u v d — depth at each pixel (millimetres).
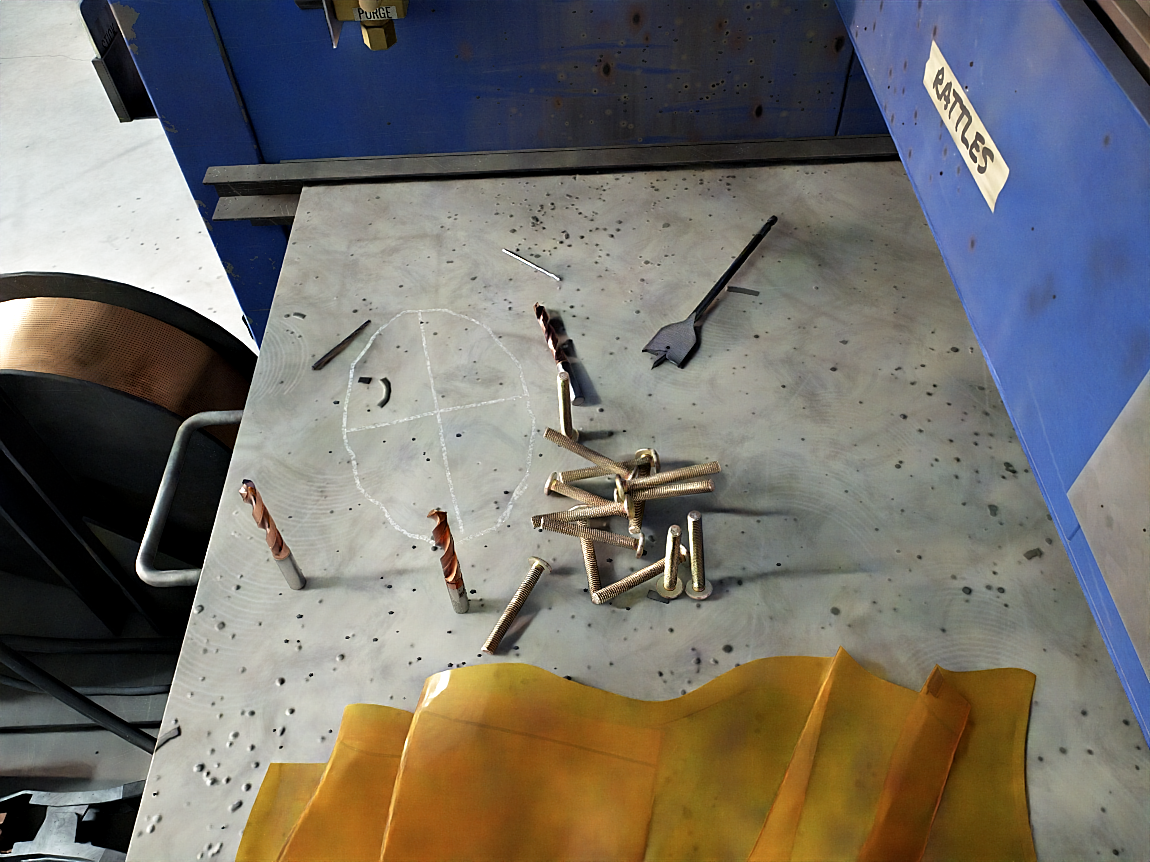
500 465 604
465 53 736
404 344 677
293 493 595
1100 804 458
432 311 698
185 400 692
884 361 650
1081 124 363
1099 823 453
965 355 651
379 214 775
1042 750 476
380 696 506
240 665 521
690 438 613
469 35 725
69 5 2974
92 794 725
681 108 779
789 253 726
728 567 550
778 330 673
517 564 556
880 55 593
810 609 531
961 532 560
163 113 766
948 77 486
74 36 2844
